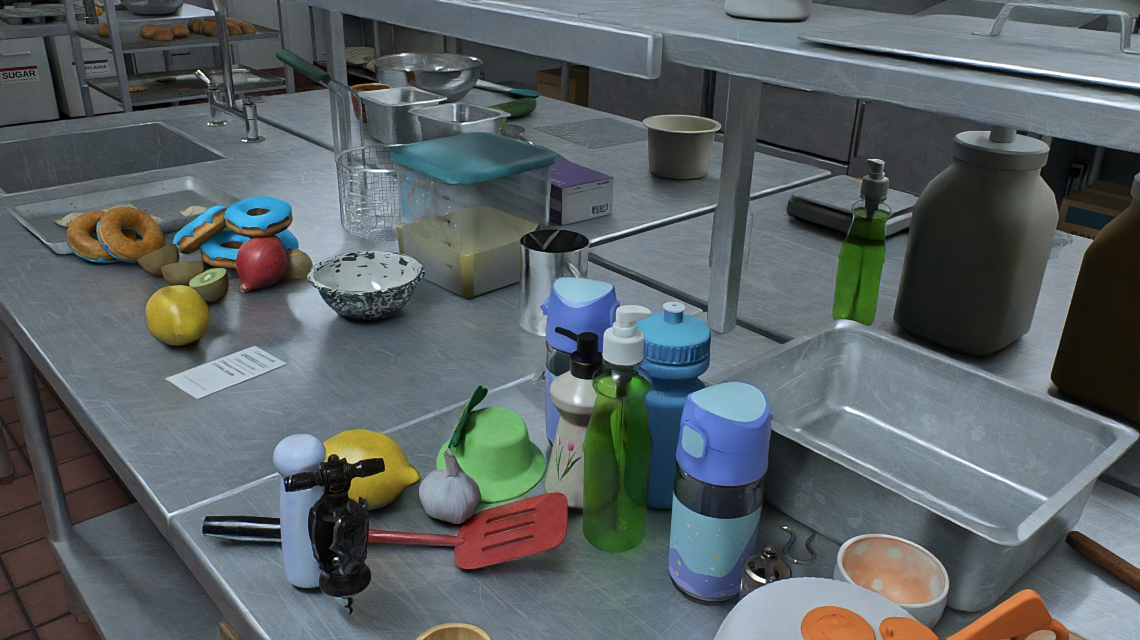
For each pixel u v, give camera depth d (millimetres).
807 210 1665
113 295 1321
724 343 1226
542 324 1222
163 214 1640
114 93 3593
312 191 1788
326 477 681
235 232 1347
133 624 1670
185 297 1157
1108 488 943
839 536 838
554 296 910
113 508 2332
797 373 1006
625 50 851
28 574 2104
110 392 1072
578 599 777
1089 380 1077
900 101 681
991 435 945
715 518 728
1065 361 1095
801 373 1011
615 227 1639
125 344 1183
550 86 5005
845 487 814
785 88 3662
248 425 1014
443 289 1369
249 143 2105
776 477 876
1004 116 627
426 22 1079
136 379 1101
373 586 786
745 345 1223
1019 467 930
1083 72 617
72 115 5583
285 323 1250
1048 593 798
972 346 1189
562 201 1620
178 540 853
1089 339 1064
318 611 757
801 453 839
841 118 3510
